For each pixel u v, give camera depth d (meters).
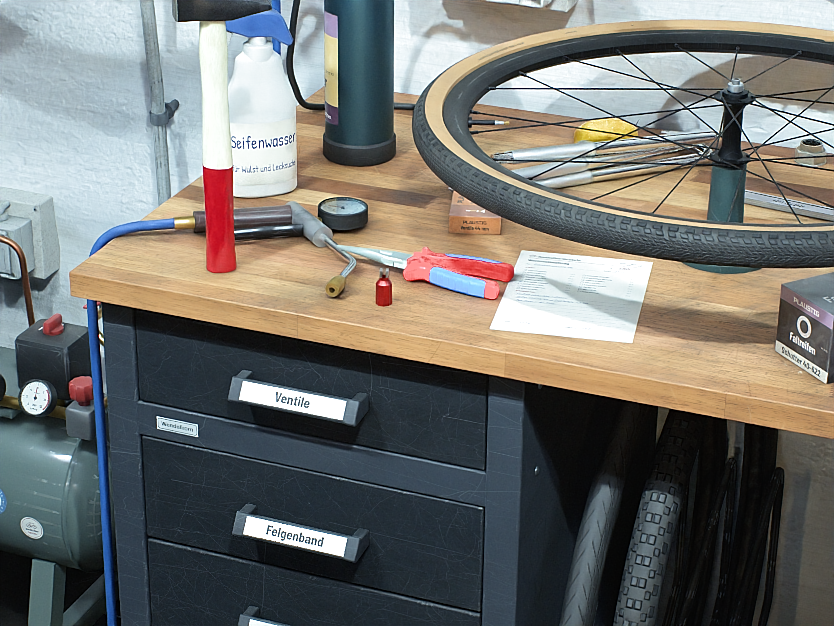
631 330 2.113
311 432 2.238
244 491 2.306
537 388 2.160
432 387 2.155
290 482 2.276
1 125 3.148
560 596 2.404
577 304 2.170
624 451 2.263
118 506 2.384
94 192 3.127
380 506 2.242
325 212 2.329
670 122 2.703
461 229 2.340
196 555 2.371
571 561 2.425
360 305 2.164
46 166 3.151
